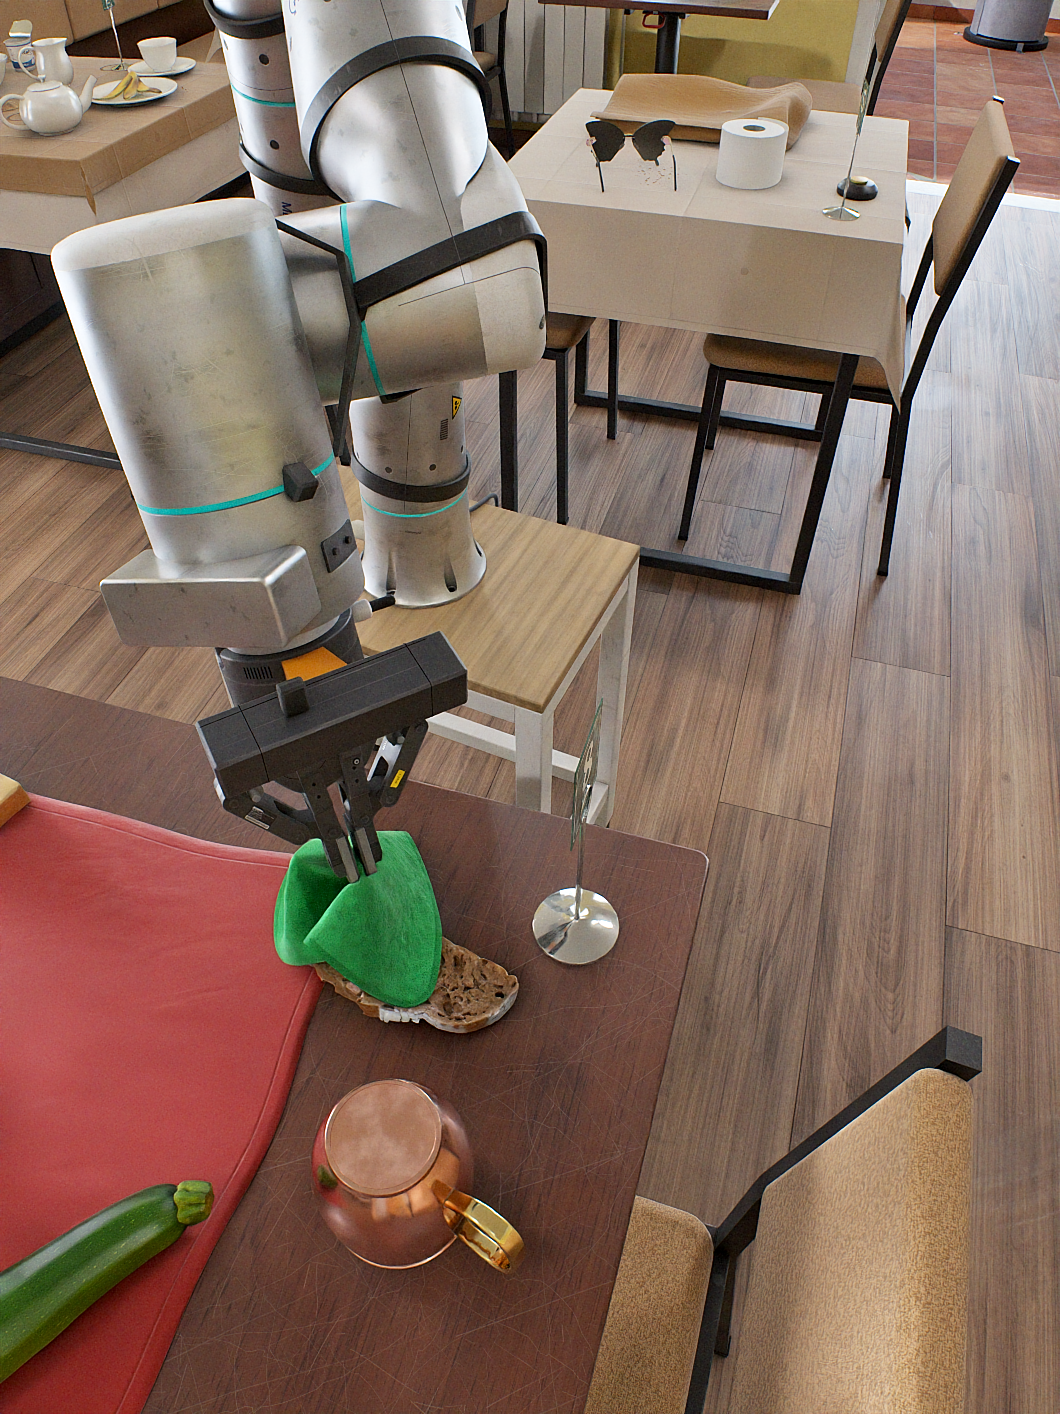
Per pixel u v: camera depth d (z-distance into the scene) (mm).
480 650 1116
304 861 642
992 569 2136
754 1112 1327
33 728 808
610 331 2292
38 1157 569
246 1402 484
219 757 429
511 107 3892
